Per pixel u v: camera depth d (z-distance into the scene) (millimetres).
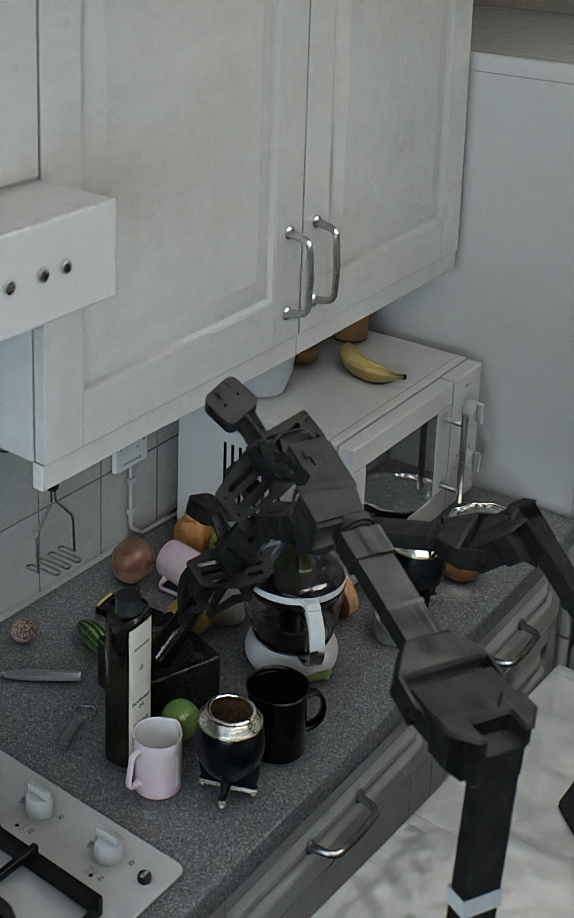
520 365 2404
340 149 2059
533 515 1608
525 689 2349
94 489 2223
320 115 1990
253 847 1612
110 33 1593
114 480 2261
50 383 1606
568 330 2329
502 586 2172
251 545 1762
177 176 1740
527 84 2300
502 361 2427
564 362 2345
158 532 2346
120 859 1580
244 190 1866
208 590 1778
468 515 1669
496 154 2363
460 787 1662
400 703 1171
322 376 2348
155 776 1682
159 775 1681
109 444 1722
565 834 1580
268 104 1889
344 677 1941
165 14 1669
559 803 1622
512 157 2343
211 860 1591
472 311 2451
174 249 1760
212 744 1652
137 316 1721
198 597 1786
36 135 1519
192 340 1826
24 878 1555
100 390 1684
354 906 1476
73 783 1723
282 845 1699
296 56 1914
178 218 1756
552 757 1715
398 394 2272
